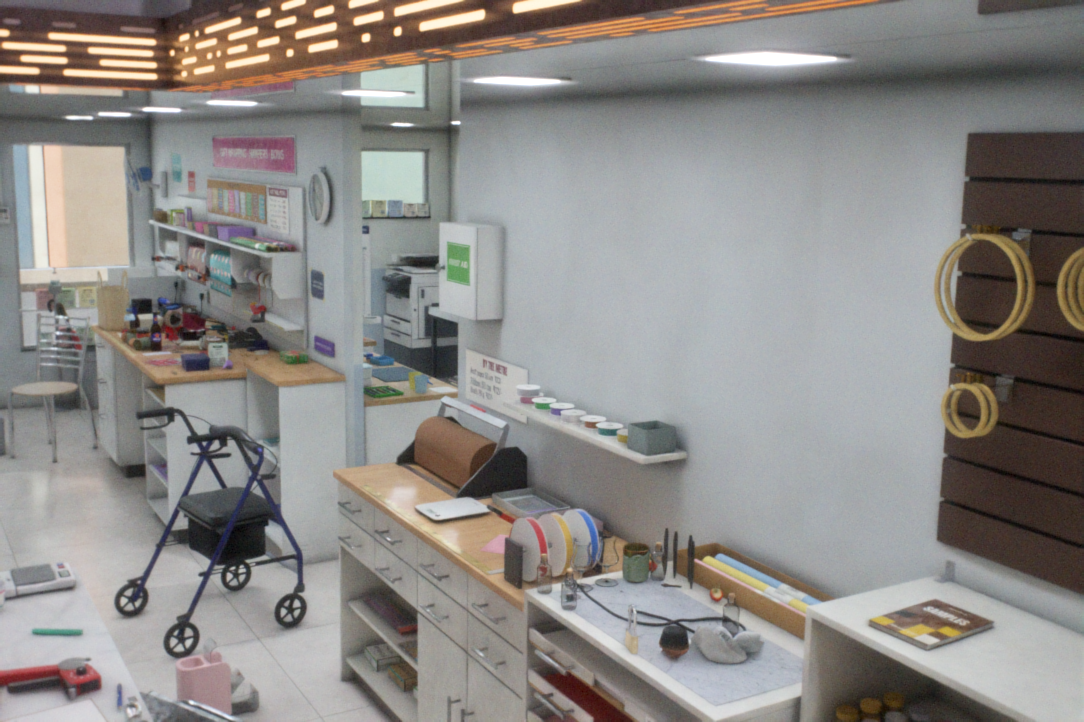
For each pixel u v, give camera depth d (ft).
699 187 10.679
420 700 12.781
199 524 16.560
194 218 26.910
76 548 19.781
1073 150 7.295
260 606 17.439
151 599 17.628
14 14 11.212
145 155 30.764
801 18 4.912
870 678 8.243
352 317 19.056
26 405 30.194
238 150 23.529
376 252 34.515
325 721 13.983
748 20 4.907
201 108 18.533
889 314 8.786
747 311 10.211
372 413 19.580
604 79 9.252
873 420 9.002
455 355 33.969
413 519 12.674
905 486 8.765
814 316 9.488
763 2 4.322
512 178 13.741
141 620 16.844
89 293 30.528
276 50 8.851
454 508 12.913
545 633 10.024
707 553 10.640
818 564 9.648
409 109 17.139
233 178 24.086
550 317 13.192
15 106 19.356
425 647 12.558
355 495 14.116
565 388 13.011
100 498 22.590
